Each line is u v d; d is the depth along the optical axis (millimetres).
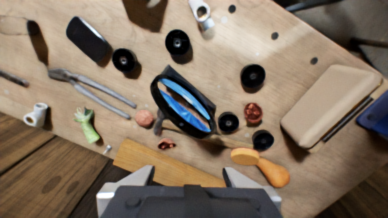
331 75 391
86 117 487
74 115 511
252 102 456
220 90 455
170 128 487
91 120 515
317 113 375
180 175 535
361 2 1080
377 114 443
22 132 499
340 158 522
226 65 427
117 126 518
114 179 521
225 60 422
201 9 361
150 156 513
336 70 385
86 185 466
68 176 463
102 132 530
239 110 475
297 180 567
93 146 555
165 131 516
